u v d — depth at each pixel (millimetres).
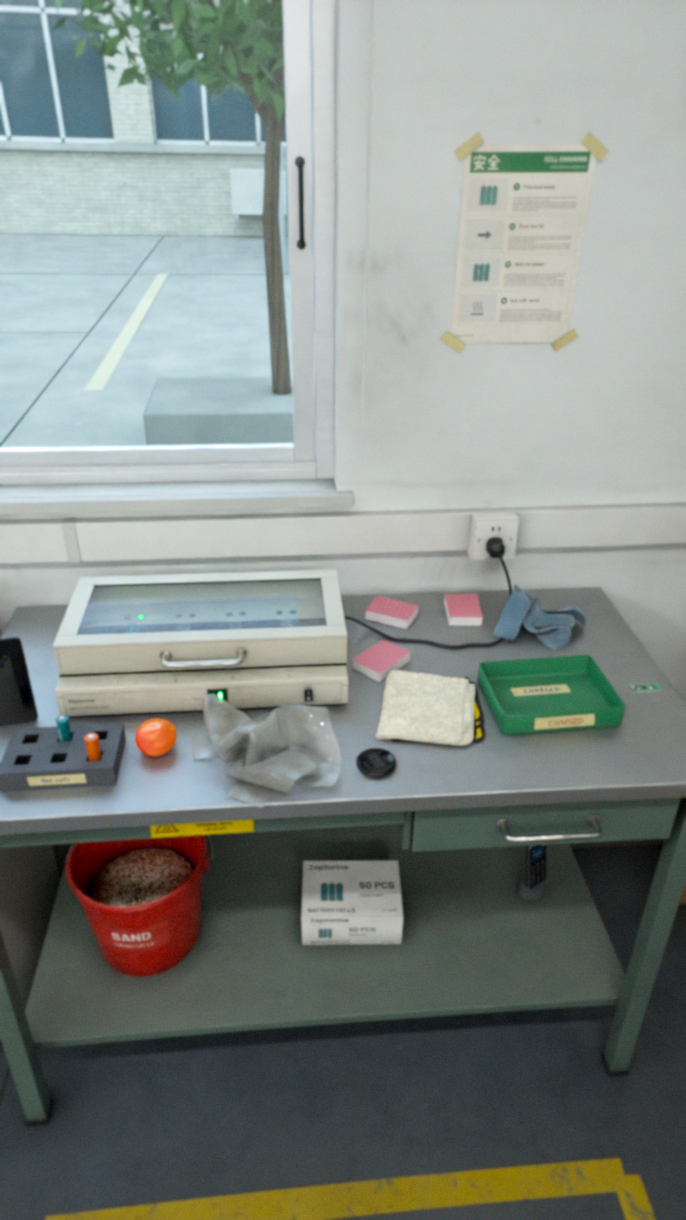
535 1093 1592
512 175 1303
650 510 1605
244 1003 1546
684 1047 1675
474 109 1254
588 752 1256
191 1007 1539
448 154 1281
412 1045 1667
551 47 1223
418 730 1277
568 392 1493
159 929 1513
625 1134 1534
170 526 1536
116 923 1482
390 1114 1555
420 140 1268
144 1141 1514
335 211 1365
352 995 1562
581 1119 1554
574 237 1358
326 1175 1469
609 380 1488
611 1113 1564
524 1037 1685
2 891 1603
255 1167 1478
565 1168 1483
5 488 1543
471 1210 1427
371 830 1918
